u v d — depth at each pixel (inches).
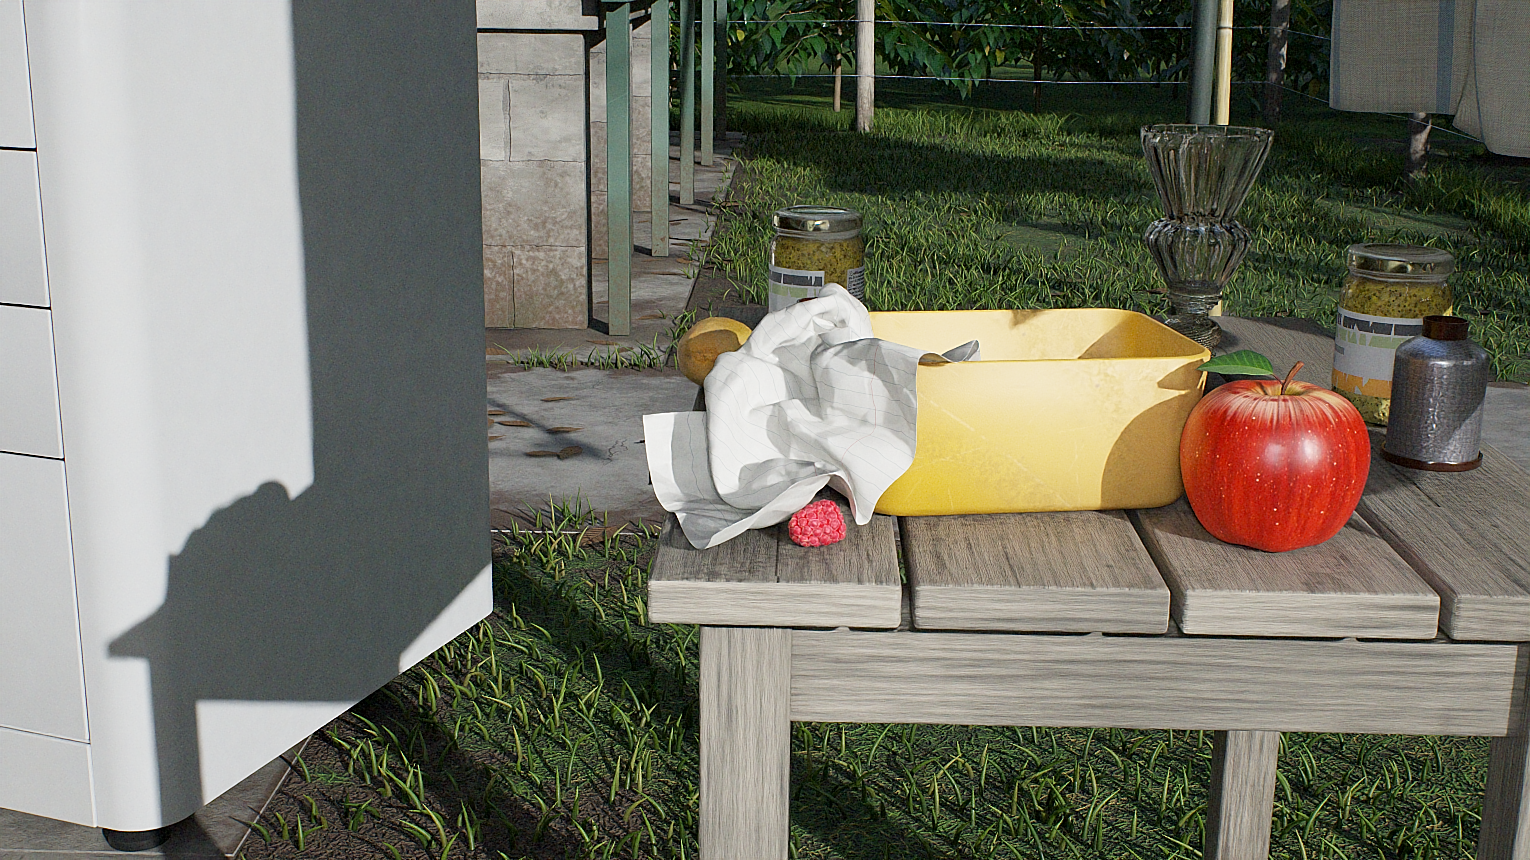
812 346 33.68
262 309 71.52
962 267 206.72
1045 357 36.13
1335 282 201.54
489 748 79.49
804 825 72.81
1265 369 30.58
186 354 67.34
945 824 73.07
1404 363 35.66
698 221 240.25
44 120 62.30
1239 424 29.68
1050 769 78.22
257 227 70.67
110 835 70.19
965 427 31.52
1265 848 52.57
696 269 202.76
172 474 67.28
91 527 65.96
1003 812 74.18
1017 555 30.16
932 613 28.78
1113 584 28.81
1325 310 181.67
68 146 62.34
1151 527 31.81
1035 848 71.19
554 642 91.93
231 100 68.34
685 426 33.61
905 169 301.26
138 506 66.14
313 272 74.57
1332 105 59.31
